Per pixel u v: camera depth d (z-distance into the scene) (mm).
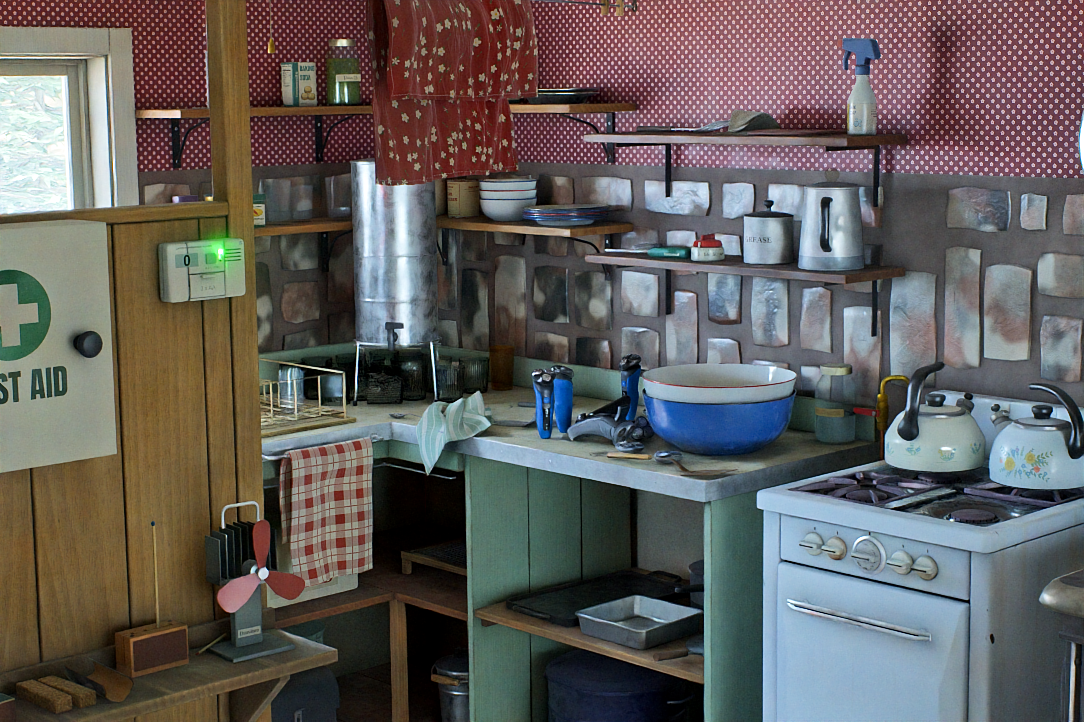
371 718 4855
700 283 4529
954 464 3707
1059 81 3765
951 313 4002
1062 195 3784
